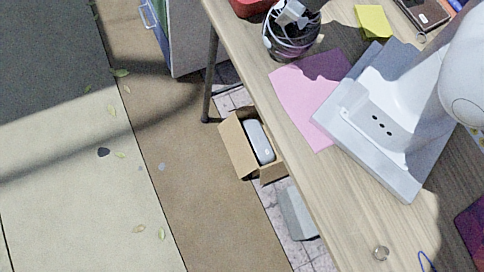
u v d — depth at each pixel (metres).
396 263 0.428
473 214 0.454
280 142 0.501
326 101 0.513
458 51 0.248
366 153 0.479
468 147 0.506
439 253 0.433
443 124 0.421
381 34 0.580
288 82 0.544
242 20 0.593
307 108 0.526
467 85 0.232
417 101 0.402
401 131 0.425
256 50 0.568
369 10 0.604
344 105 0.499
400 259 0.430
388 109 0.428
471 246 0.433
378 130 0.459
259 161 1.152
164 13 0.993
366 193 0.471
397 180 0.462
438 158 0.497
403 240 0.442
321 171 0.484
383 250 0.436
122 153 1.186
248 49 0.568
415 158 0.472
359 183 0.478
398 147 0.457
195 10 0.987
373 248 0.437
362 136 0.490
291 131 0.509
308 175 0.481
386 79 0.447
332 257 0.440
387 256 0.432
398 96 0.431
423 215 0.458
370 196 0.470
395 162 0.469
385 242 0.441
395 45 0.473
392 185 0.459
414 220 0.454
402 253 0.434
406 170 0.465
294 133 0.508
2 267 0.994
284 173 1.137
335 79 0.550
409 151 0.466
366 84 0.443
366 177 0.482
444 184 0.478
